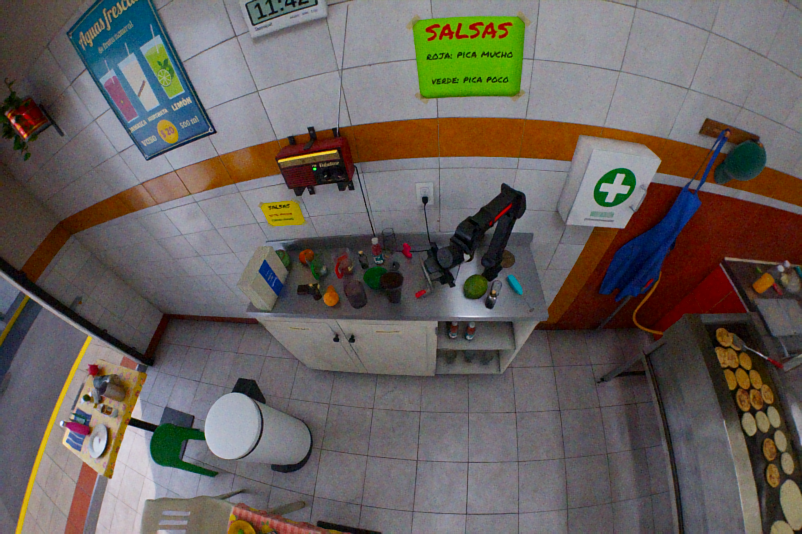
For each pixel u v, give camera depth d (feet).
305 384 6.429
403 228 4.141
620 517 3.536
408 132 2.849
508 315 3.409
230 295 6.471
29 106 1.758
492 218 2.565
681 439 2.661
